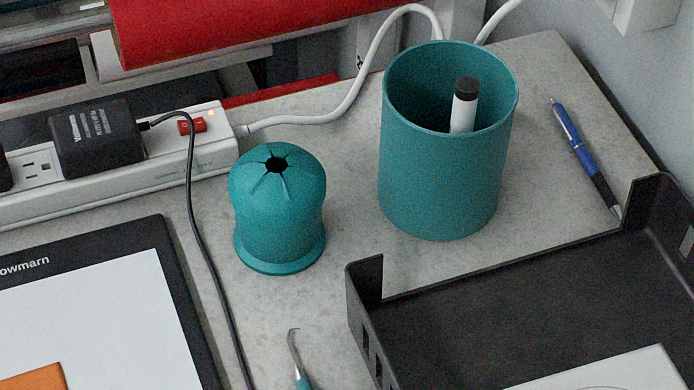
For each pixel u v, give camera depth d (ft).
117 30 3.276
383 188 2.822
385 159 2.739
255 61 7.492
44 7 5.713
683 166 3.015
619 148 3.049
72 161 2.737
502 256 2.809
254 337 2.644
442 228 2.791
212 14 3.338
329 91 3.165
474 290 2.726
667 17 2.839
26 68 4.115
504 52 3.281
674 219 2.730
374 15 4.626
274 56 5.617
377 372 2.502
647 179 2.705
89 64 5.470
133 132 2.755
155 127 2.912
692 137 2.936
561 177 2.979
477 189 2.707
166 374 2.538
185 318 2.638
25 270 2.716
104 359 2.559
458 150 2.573
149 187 2.892
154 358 2.564
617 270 2.772
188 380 2.529
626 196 2.941
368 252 2.809
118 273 2.712
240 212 2.623
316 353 2.619
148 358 2.564
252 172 2.613
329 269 2.773
